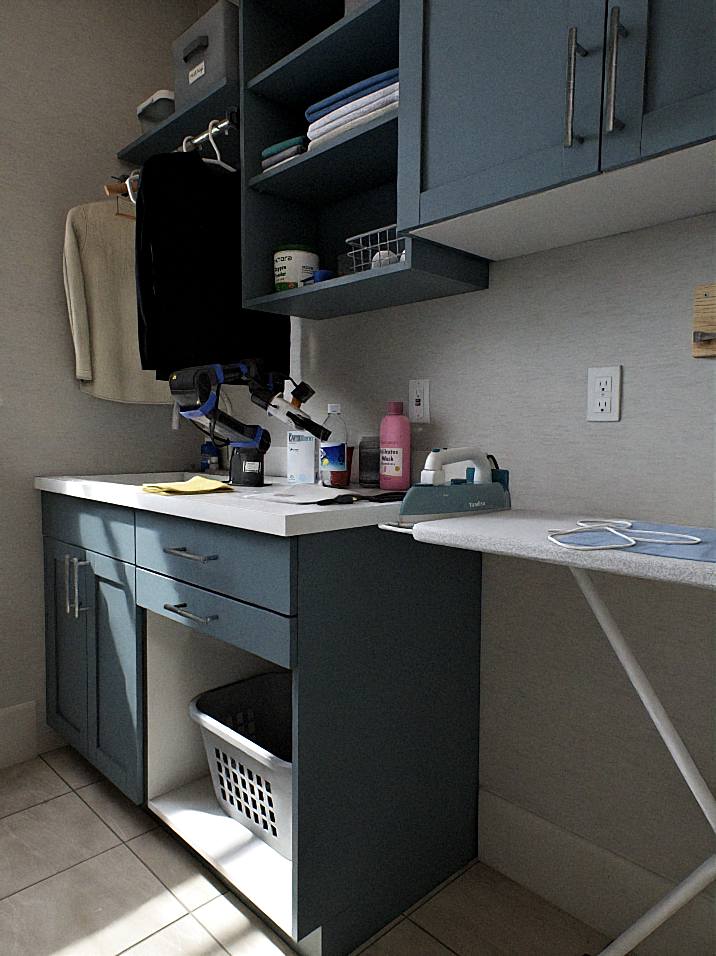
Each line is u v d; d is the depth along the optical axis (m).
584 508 1.401
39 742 2.146
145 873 1.577
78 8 2.117
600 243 1.354
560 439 1.434
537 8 1.088
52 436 2.120
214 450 2.350
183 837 1.543
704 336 1.158
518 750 1.547
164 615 1.532
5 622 2.054
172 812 1.618
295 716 1.215
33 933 1.398
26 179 2.032
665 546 0.914
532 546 0.955
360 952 1.347
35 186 2.051
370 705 1.344
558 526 1.107
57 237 2.101
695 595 1.249
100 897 1.499
